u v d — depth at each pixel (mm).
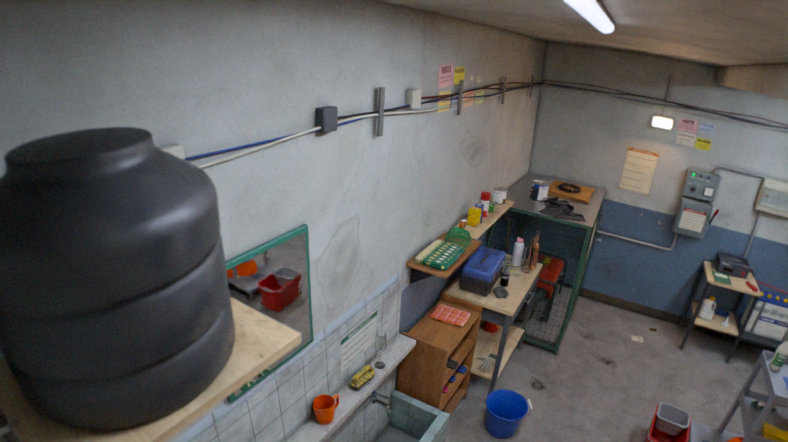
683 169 3570
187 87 972
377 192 1880
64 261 417
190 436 1224
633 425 2796
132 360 501
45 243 411
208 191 610
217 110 1069
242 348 730
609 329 3928
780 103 2942
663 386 3165
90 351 464
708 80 3223
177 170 590
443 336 2520
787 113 2932
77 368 465
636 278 4105
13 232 407
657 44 2083
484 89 2709
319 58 1351
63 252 417
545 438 2725
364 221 1846
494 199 3207
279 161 1320
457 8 1600
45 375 459
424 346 2409
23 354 448
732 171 3333
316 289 1659
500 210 3107
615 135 3815
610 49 3589
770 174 3152
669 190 3693
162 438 540
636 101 3617
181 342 557
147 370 526
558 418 2896
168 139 965
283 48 1207
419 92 1896
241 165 1190
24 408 521
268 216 1337
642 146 3712
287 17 1184
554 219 3231
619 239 4089
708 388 3103
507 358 3209
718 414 2820
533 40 3480
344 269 1801
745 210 3357
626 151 3805
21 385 491
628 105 3666
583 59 3746
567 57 3817
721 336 3769
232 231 1220
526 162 4216
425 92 2034
